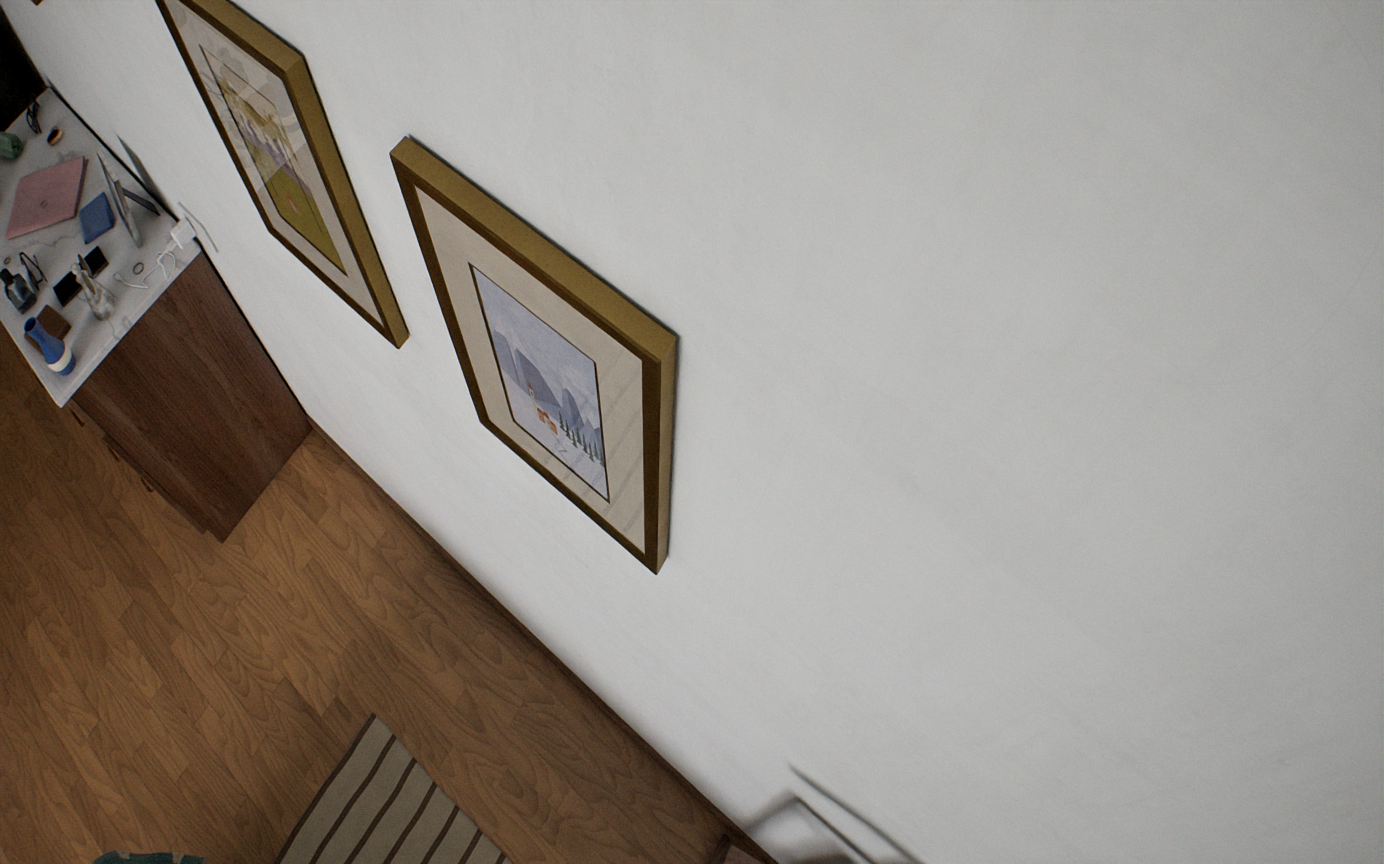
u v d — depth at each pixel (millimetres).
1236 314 285
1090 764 588
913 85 324
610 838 2064
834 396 506
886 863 1233
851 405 500
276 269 1407
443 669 2237
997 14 279
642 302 592
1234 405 310
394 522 2424
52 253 1787
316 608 2296
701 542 841
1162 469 360
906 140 344
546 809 2088
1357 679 345
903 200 367
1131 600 435
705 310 541
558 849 2046
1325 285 252
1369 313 244
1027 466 425
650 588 1093
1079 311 338
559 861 2034
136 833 1985
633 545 933
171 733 2111
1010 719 630
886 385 463
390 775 2100
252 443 2308
